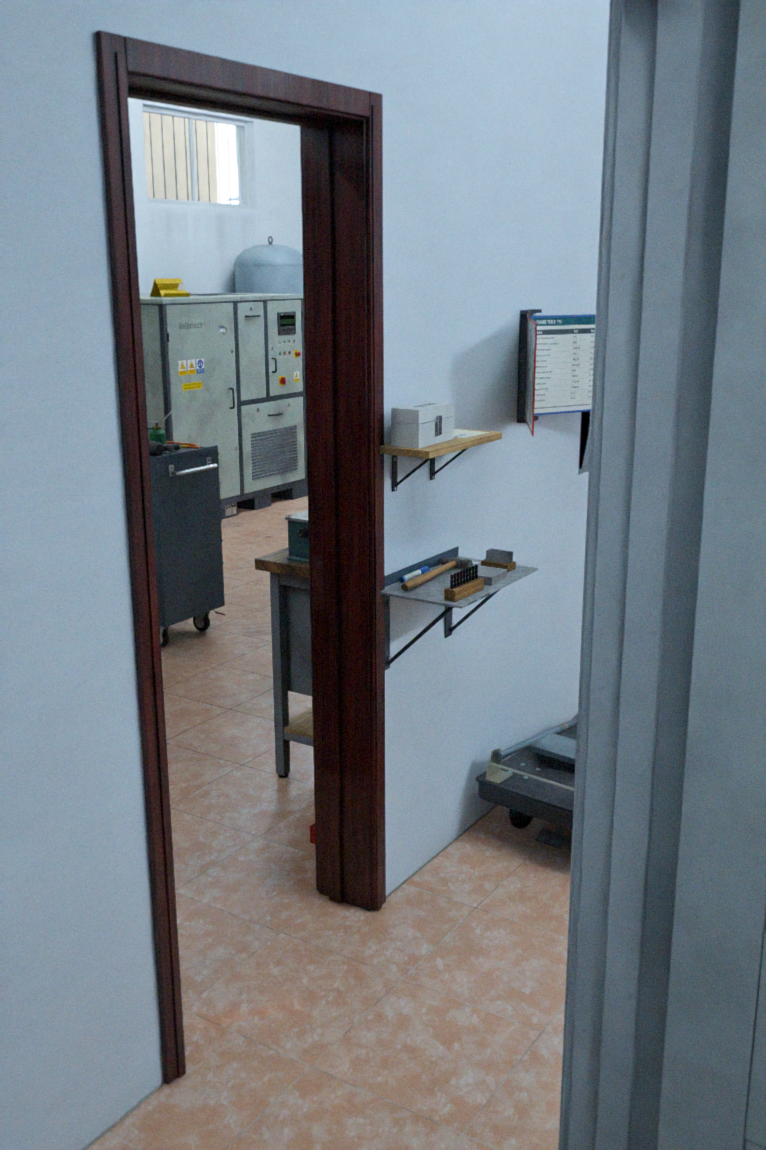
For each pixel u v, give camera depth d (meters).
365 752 3.144
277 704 4.049
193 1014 2.823
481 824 3.781
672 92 1.087
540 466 3.828
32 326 1.978
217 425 8.146
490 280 3.349
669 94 1.089
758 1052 1.220
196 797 3.976
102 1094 2.415
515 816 3.697
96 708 2.239
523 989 2.918
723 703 1.159
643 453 1.184
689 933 1.242
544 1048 2.698
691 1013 1.262
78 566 2.147
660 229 1.123
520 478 3.710
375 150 2.729
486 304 3.349
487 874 3.470
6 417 1.959
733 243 1.054
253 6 2.333
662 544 1.196
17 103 1.888
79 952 2.296
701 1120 1.284
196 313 7.800
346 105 2.616
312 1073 2.616
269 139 9.658
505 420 3.560
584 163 3.782
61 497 2.088
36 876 2.168
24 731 2.093
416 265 2.996
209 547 5.598
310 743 4.013
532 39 3.357
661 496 1.185
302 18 2.468
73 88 1.980
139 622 2.284
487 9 3.116
